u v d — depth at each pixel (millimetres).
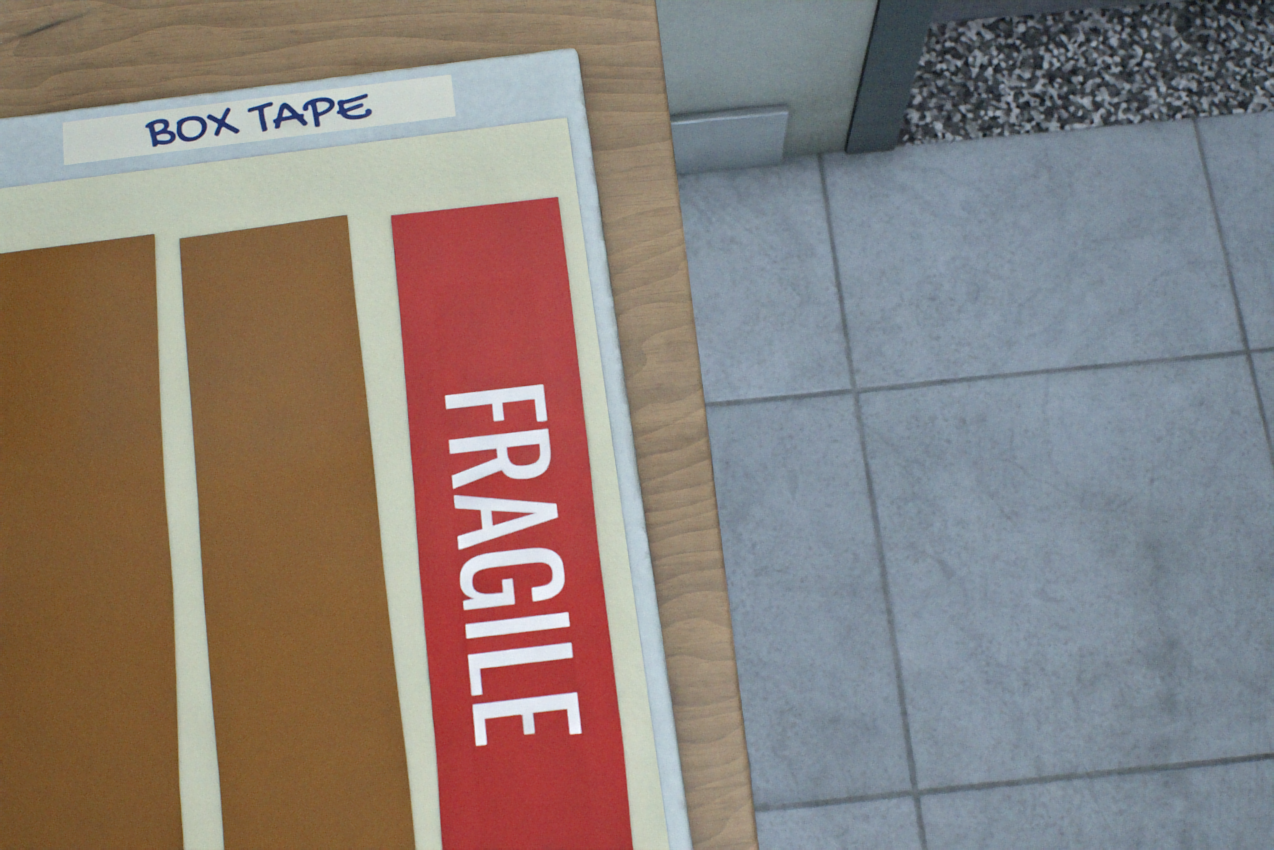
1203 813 1213
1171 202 1365
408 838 442
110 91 520
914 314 1336
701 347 1329
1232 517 1282
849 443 1303
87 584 465
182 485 474
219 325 489
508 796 446
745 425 1308
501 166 505
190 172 505
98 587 464
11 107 519
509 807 445
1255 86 1395
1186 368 1320
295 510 471
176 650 459
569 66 516
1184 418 1307
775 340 1330
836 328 1333
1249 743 1228
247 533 469
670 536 474
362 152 507
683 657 463
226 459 476
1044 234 1357
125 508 472
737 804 451
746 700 1241
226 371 484
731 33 1200
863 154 1381
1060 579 1268
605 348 487
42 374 484
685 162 1357
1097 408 1310
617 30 525
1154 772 1222
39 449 477
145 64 523
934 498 1289
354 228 499
